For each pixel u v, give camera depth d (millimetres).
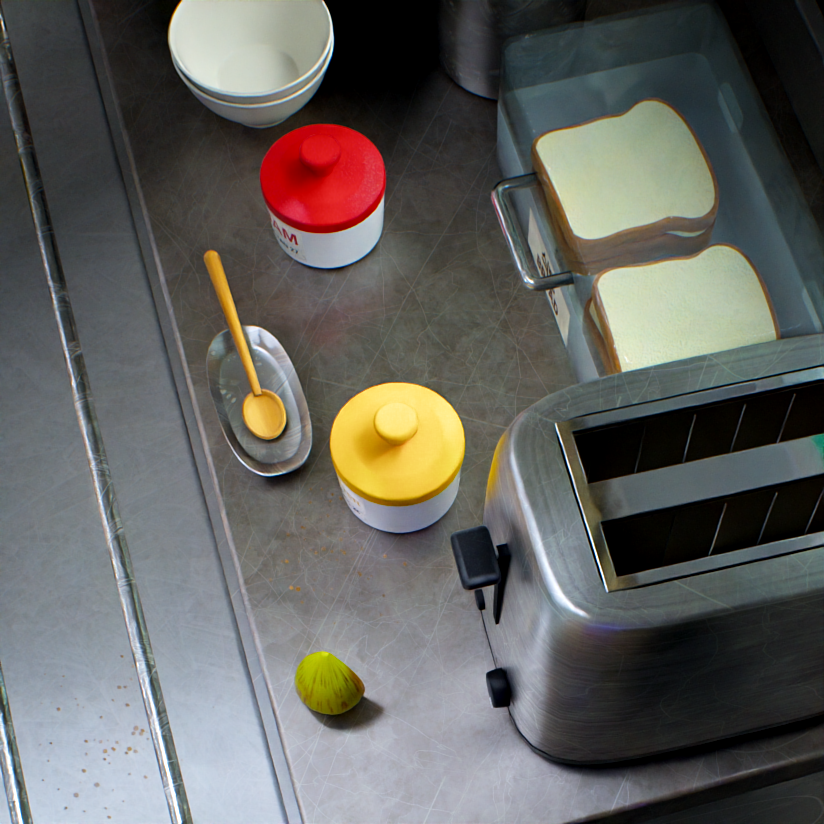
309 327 1146
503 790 1031
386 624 1068
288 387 1125
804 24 1157
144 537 1146
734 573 862
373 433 1046
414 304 1154
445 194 1187
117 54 1227
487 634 1047
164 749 1089
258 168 1193
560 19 1151
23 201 1243
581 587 858
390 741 1041
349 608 1072
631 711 947
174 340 1205
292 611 1070
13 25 1303
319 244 1130
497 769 1035
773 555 865
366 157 1123
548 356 1141
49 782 1083
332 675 1004
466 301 1155
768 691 970
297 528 1091
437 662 1060
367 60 1229
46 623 1122
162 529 1148
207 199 1182
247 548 1086
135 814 1076
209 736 1096
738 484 879
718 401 898
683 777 1035
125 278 1220
